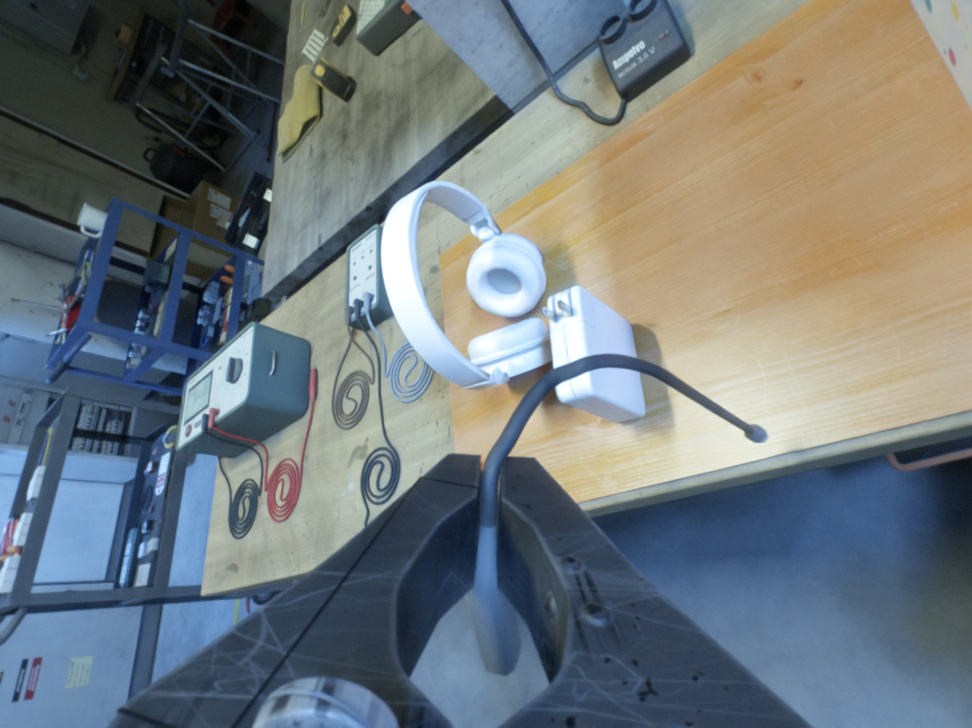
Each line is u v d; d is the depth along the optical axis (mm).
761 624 953
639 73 442
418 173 705
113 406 3353
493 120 640
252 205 3027
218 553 769
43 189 3315
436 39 744
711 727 63
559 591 89
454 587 112
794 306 322
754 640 953
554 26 494
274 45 4345
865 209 310
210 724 61
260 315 2312
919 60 312
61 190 3397
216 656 70
